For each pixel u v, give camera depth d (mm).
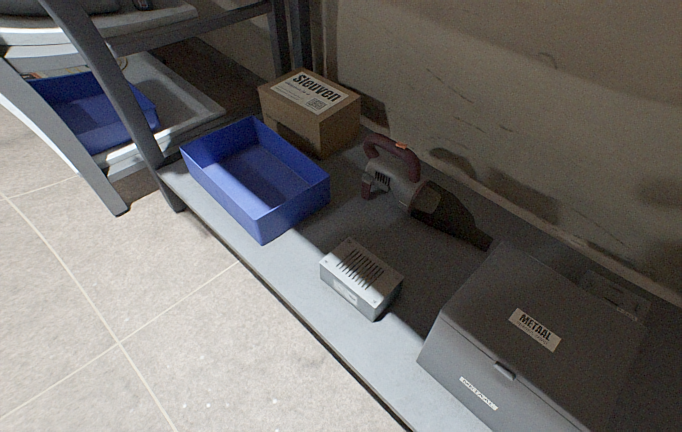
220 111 1109
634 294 683
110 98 761
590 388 419
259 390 747
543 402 423
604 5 583
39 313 839
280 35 1063
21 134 1218
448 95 855
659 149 632
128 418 709
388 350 638
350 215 835
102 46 690
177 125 1054
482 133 848
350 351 634
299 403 734
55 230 984
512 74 726
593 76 634
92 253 941
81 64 778
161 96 1144
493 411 524
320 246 775
